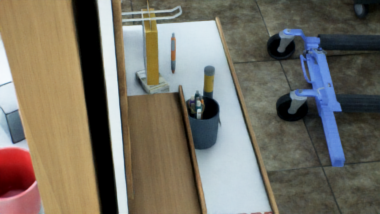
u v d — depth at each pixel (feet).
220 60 5.383
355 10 9.478
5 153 3.086
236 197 4.258
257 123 7.685
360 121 7.763
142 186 2.970
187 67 5.298
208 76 4.762
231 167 4.462
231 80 5.186
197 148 4.578
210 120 4.376
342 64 8.610
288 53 8.614
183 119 3.331
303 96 7.420
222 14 9.443
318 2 9.769
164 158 3.109
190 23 5.784
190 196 2.933
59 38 1.945
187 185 2.983
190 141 3.132
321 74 7.638
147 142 3.188
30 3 1.838
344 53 8.800
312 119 7.766
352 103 7.468
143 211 2.859
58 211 2.576
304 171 7.115
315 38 8.501
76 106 2.164
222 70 5.281
